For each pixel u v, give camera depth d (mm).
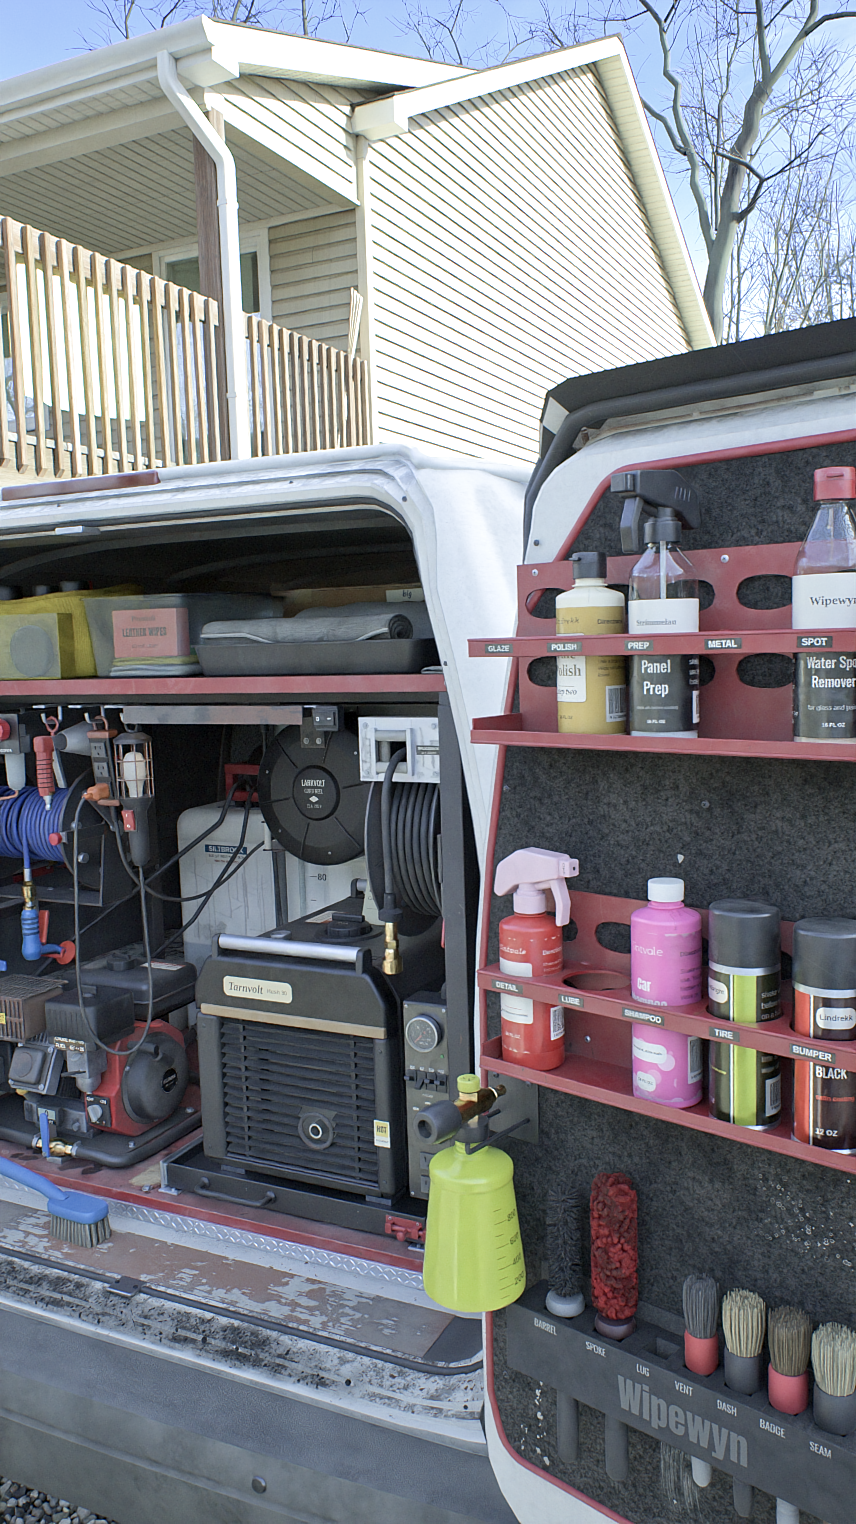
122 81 6674
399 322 8827
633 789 1198
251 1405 1770
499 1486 1584
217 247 6843
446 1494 1571
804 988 1011
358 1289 1986
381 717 1956
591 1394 1227
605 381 1158
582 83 12441
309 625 2002
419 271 9134
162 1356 1894
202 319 6743
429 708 2550
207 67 6485
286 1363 1821
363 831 2502
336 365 8087
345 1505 1608
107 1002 2353
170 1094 2502
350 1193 2149
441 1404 1701
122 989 2432
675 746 1054
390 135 8283
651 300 14911
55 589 2341
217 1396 1793
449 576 1510
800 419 1050
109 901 2474
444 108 9441
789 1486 1082
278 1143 2178
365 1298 1956
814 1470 1063
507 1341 1298
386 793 1913
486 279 10256
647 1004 1109
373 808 2014
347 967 2061
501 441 10680
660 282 15263
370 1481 1606
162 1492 1750
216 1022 2190
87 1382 1834
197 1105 2672
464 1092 1278
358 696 2021
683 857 1168
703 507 1114
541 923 1217
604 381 1159
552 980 1195
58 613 2226
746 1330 1120
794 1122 1037
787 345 1033
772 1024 1042
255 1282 2015
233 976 2155
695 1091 1122
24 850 2489
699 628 1121
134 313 6304
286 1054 2148
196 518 1787
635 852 1205
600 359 13132
